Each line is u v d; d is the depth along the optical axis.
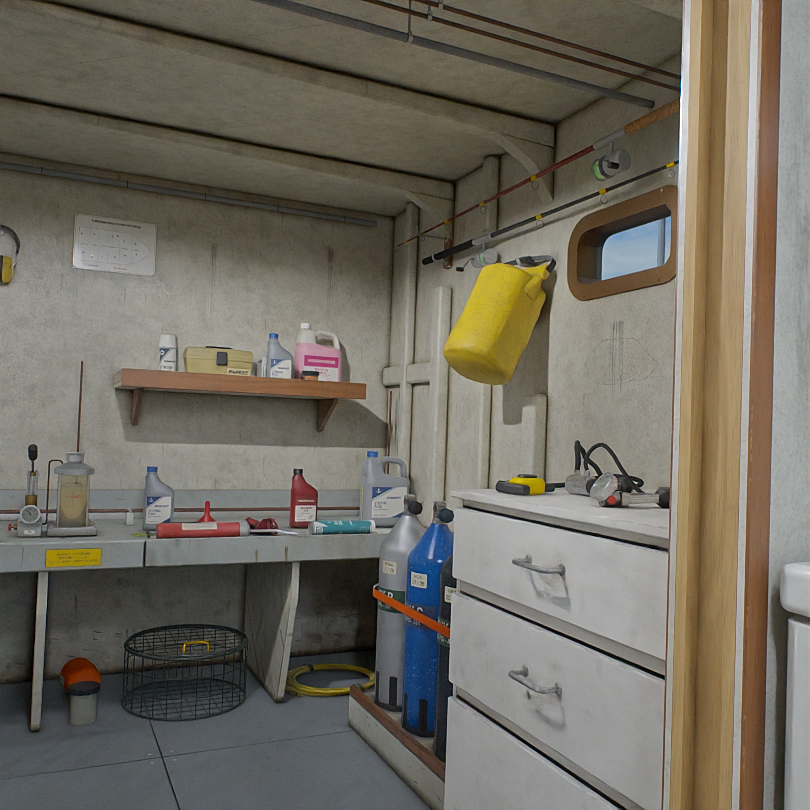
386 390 3.485
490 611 1.521
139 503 3.027
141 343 3.043
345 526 2.732
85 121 2.426
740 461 0.908
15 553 2.227
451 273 2.986
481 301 2.291
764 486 0.903
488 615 1.527
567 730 1.286
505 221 2.644
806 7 0.948
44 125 2.564
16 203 2.862
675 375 1.008
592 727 1.229
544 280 2.417
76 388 2.942
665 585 1.100
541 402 2.356
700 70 0.994
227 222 3.191
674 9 1.613
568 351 2.289
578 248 2.264
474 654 1.569
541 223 2.447
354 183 2.853
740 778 0.887
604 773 1.198
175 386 2.773
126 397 3.017
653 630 1.117
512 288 2.287
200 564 2.448
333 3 1.761
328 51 1.987
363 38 1.914
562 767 1.754
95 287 2.973
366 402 3.444
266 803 2.011
